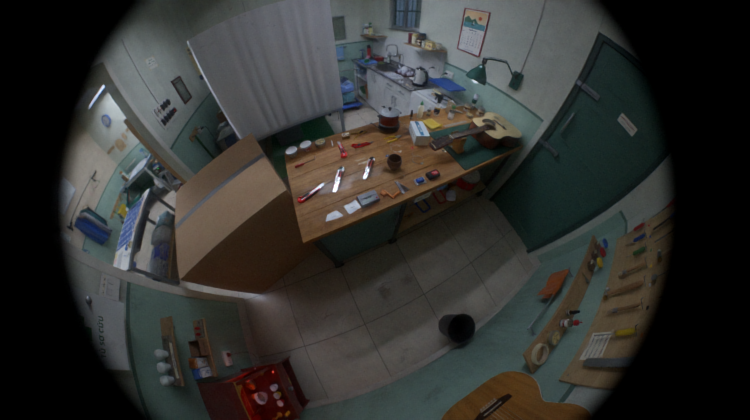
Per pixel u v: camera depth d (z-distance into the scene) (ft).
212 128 5.632
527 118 3.326
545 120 2.833
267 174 3.125
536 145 3.444
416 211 5.253
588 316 0.983
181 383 0.877
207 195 2.968
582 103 1.720
